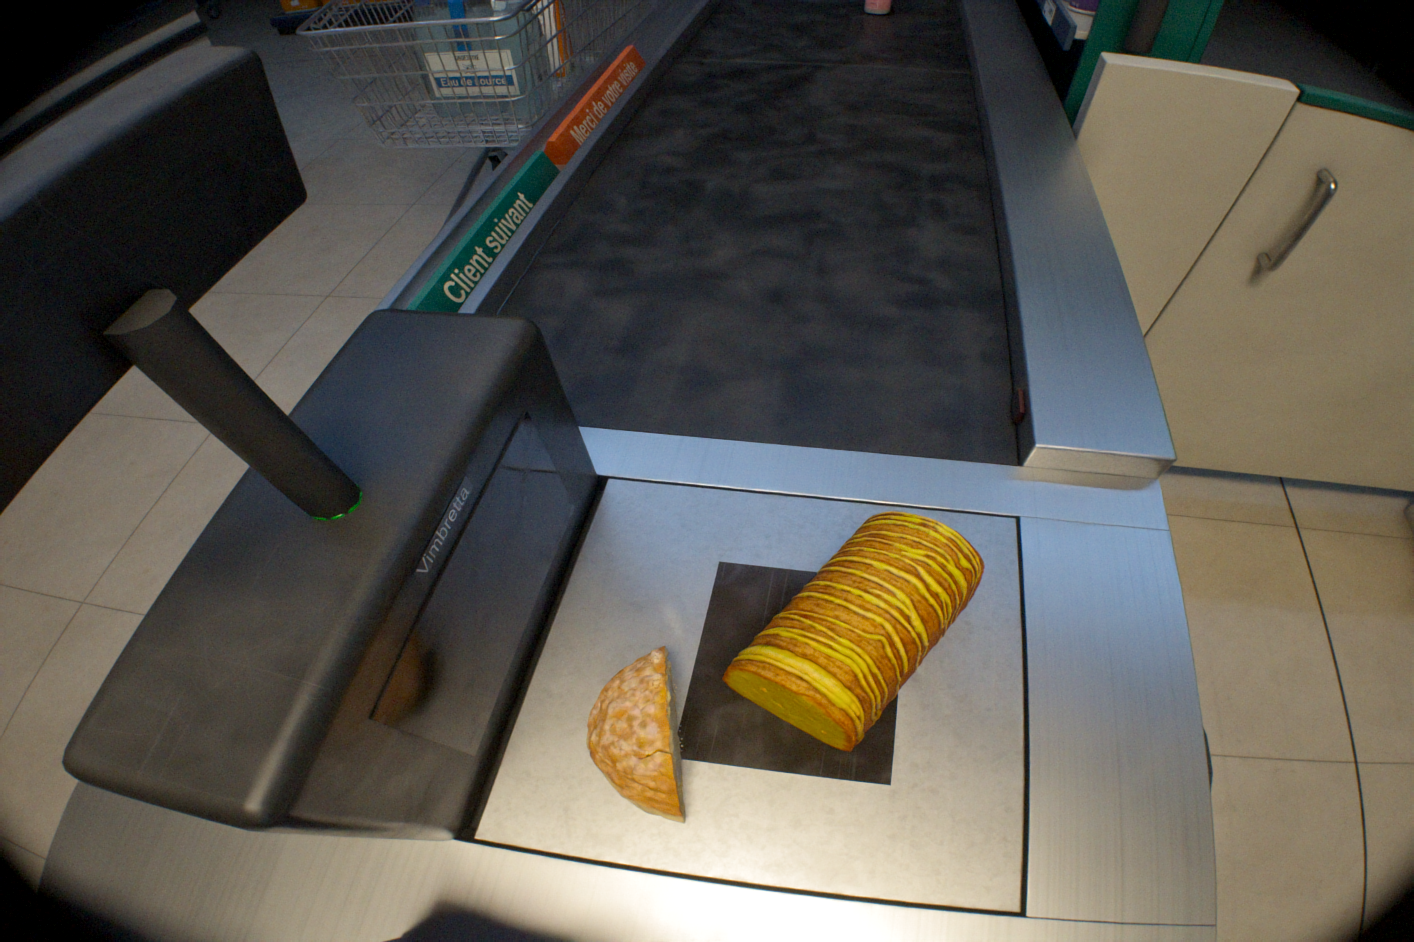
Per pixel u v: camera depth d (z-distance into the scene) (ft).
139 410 5.690
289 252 7.122
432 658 0.993
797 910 1.102
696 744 1.285
